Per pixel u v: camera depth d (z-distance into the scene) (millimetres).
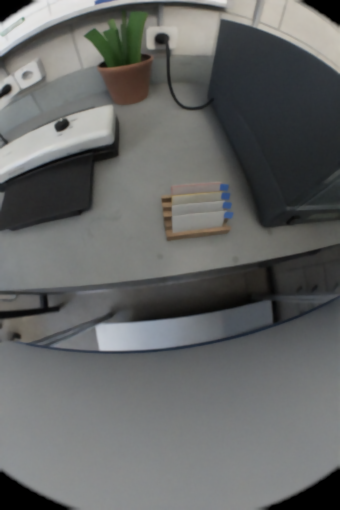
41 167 283
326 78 56
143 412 115
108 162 315
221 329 865
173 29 190
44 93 323
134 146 325
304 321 268
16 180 278
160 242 279
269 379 132
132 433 83
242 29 99
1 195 305
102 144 271
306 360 136
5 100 238
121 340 848
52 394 124
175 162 315
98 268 268
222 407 109
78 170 278
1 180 257
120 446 65
